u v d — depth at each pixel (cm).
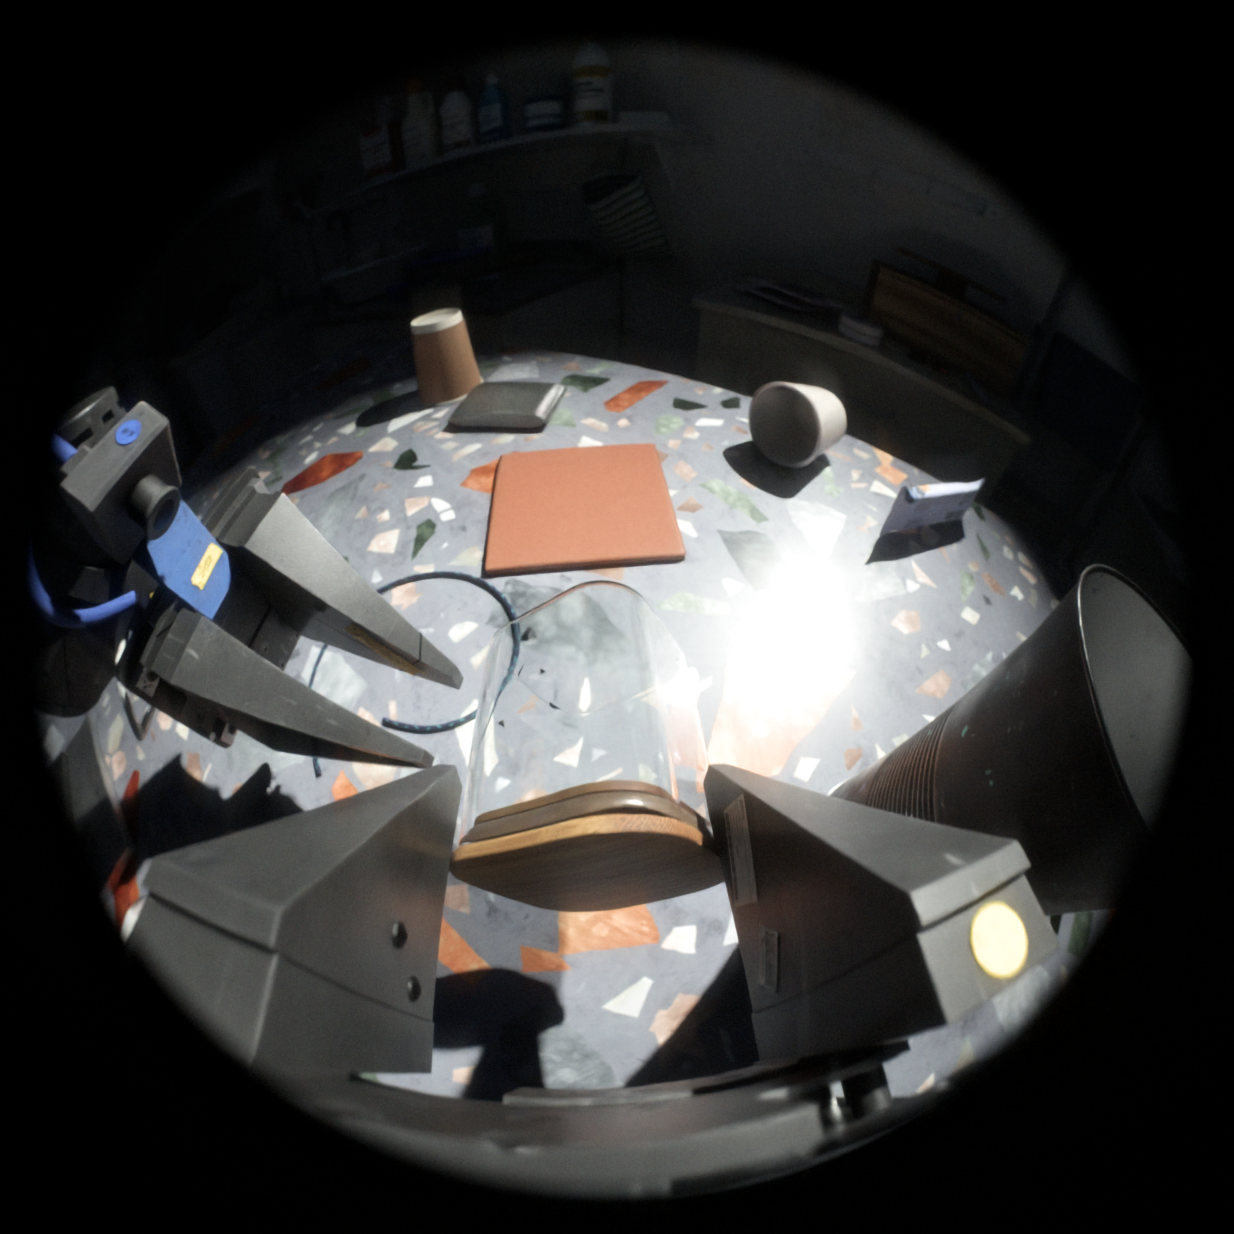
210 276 154.3
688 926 19.4
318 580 12.7
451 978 17.2
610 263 93.8
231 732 13.6
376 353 64.9
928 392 53.7
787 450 41.7
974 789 9.2
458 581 32.6
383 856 6.2
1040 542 84.2
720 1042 15.0
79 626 7.4
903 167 41.4
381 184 70.9
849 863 5.1
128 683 8.3
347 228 107.7
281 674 11.1
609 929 19.4
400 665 15.6
